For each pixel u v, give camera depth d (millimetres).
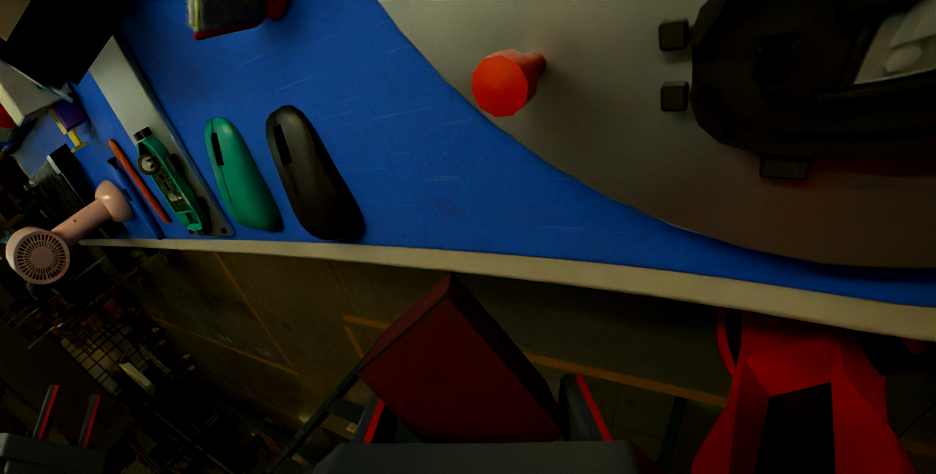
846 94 93
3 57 234
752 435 337
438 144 239
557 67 146
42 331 8768
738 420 332
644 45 123
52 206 811
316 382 3402
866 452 215
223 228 453
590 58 137
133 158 477
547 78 151
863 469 212
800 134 109
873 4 81
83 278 7158
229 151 337
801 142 106
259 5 215
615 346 1381
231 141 332
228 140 332
